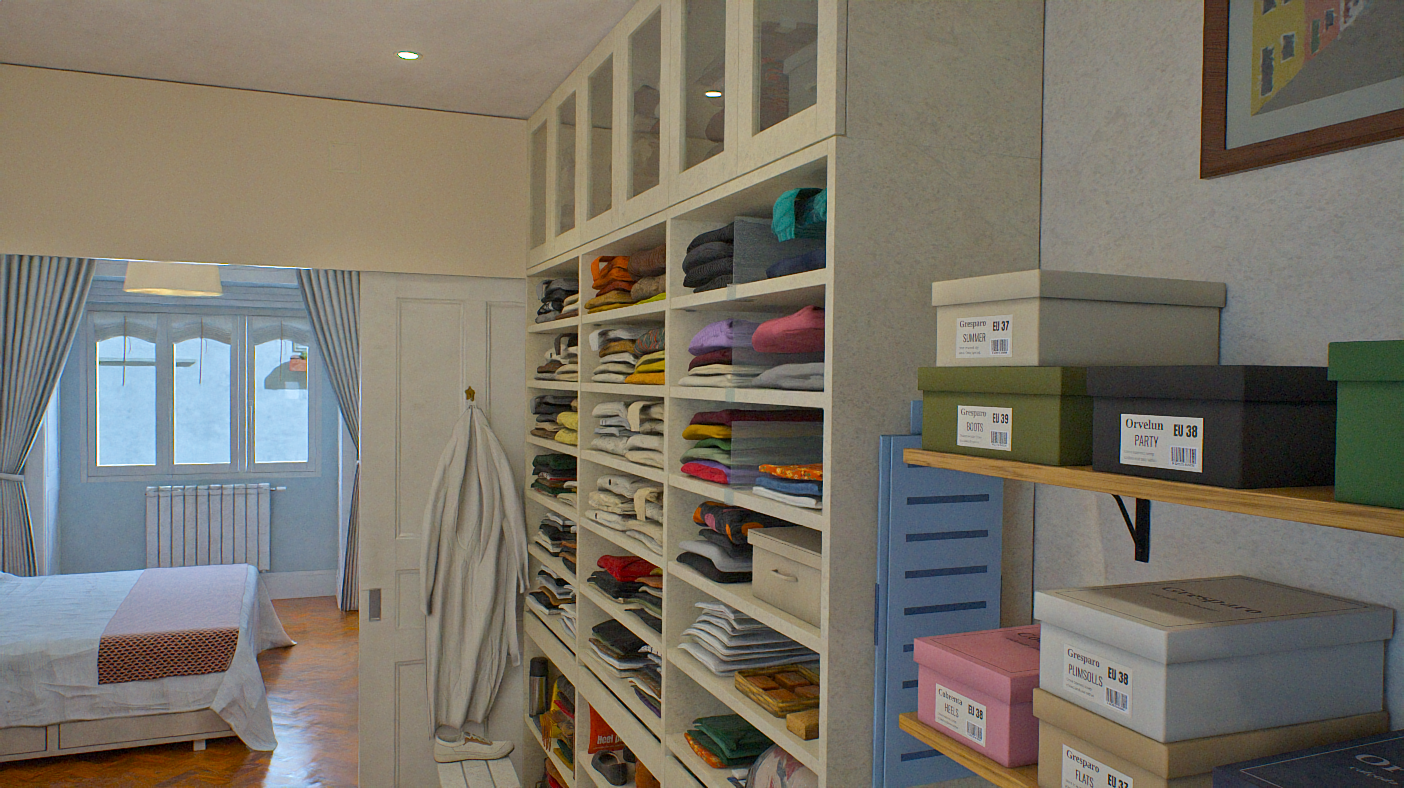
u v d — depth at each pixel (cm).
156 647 463.9
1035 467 122.8
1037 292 124.3
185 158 325.7
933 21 163.6
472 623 360.6
